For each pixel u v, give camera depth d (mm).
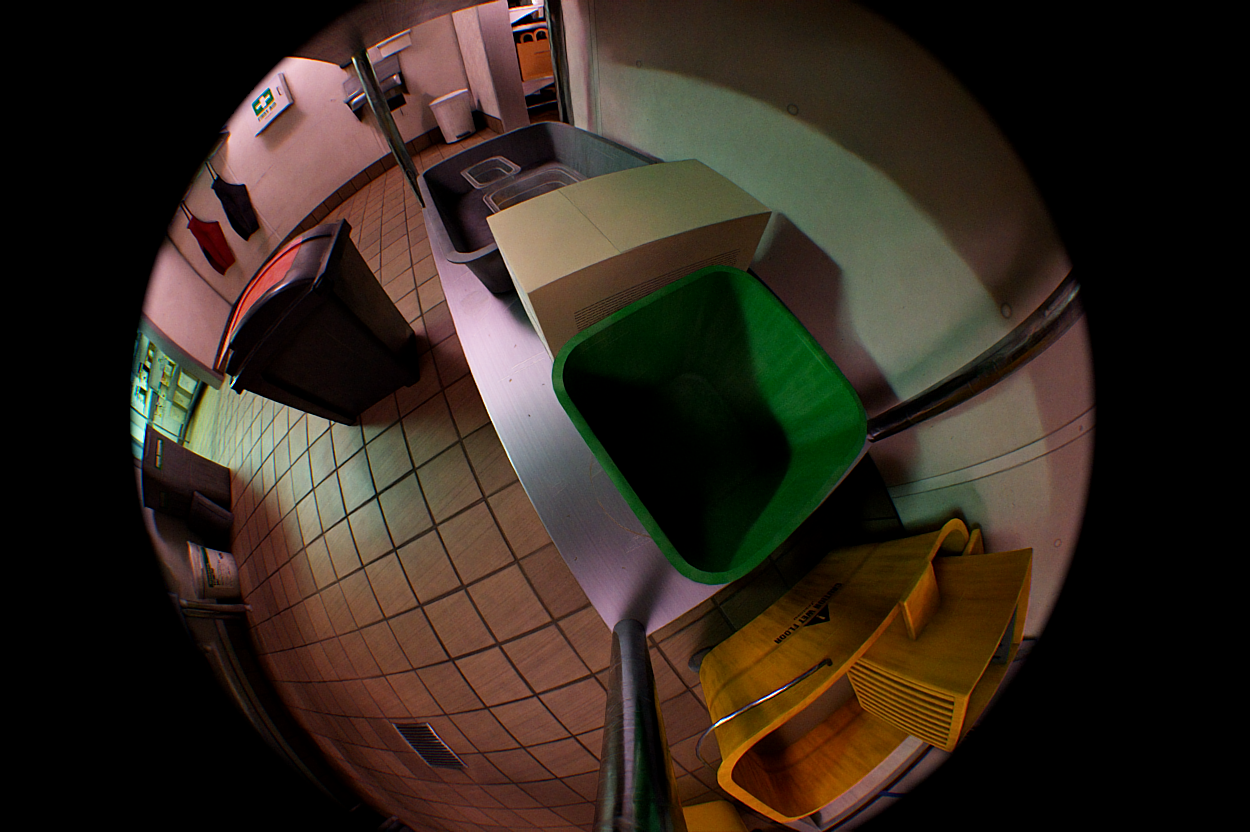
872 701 175
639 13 197
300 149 627
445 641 501
